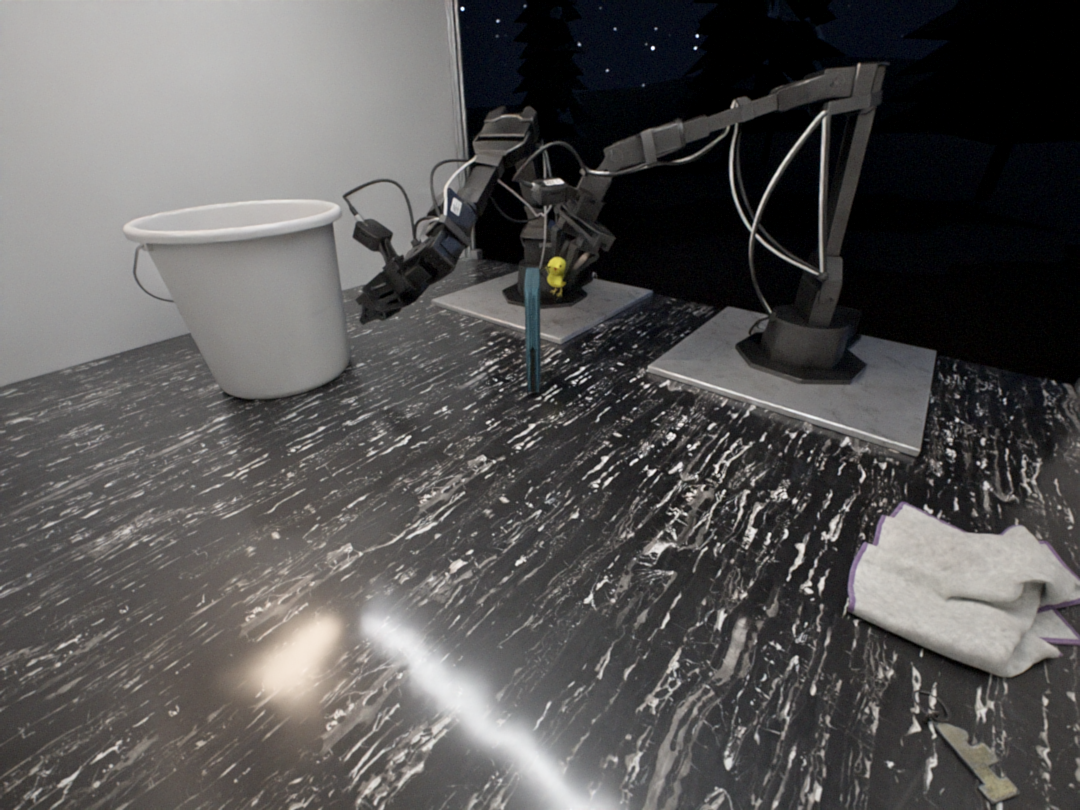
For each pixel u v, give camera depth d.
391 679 0.378
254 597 0.445
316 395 0.781
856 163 0.671
